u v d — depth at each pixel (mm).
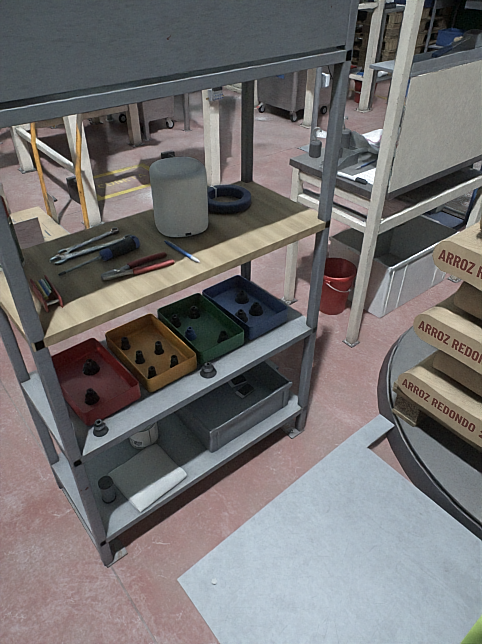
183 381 1420
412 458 1772
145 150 4375
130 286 1125
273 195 1511
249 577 1484
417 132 1811
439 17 6610
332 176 1302
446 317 1530
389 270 2317
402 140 1776
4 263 860
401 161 1836
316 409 2024
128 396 1330
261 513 1630
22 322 946
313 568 1492
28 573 1512
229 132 4768
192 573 1504
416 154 1877
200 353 1442
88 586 1482
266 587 1461
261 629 1381
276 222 1372
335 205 2121
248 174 1572
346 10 1066
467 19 6616
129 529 1620
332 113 1211
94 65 796
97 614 1422
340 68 1144
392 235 2923
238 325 1534
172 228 1279
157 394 1380
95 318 1038
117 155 4276
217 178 3717
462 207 3484
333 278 2350
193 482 1608
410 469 1771
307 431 1935
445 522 1570
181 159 1282
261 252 1270
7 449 1867
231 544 1561
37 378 1429
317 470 1734
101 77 812
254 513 1664
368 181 1963
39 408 1340
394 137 1753
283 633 1371
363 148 2162
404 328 2436
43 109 779
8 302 1075
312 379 2158
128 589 1475
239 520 1644
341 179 1987
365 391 2103
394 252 2966
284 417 1809
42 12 718
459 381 1618
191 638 1375
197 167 1240
